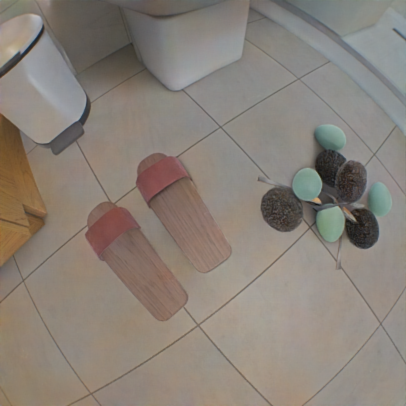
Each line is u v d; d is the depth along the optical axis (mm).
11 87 281
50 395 318
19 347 347
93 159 474
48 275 400
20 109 333
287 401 327
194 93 523
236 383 344
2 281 390
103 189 453
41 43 284
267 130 492
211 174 461
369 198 417
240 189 452
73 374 340
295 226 398
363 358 344
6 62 237
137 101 519
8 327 359
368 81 508
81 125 454
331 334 366
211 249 372
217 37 436
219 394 337
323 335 366
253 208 441
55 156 479
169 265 411
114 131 494
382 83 471
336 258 410
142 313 384
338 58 544
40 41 280
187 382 345
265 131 491
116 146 482
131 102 518
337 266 401
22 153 462
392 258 405
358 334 362
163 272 361
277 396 332
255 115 504
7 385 311
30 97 327
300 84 538
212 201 445
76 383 334
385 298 380
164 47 390
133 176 461
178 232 380
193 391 339
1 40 223
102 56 569
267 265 410
